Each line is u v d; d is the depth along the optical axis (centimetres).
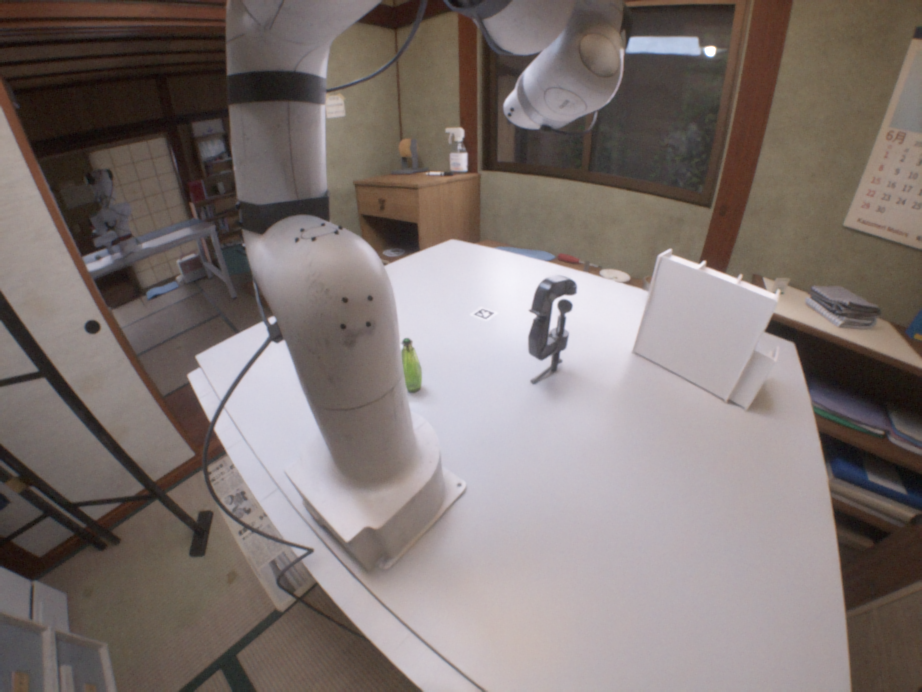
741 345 39.4
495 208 149.3
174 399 164.3
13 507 67.5
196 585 84.6
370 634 22.2
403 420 25.8
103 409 91.8
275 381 49.6
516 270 85.3
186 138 283.9
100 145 218.6
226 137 315.7
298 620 81.6
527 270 85.3
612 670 19.0
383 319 19.9
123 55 165.0
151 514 103.7
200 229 229.8
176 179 296.6
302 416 43.5
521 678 19.3
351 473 26.0
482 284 78.1
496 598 25.0
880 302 66.7
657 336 50.2
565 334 47.4
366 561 25.7
